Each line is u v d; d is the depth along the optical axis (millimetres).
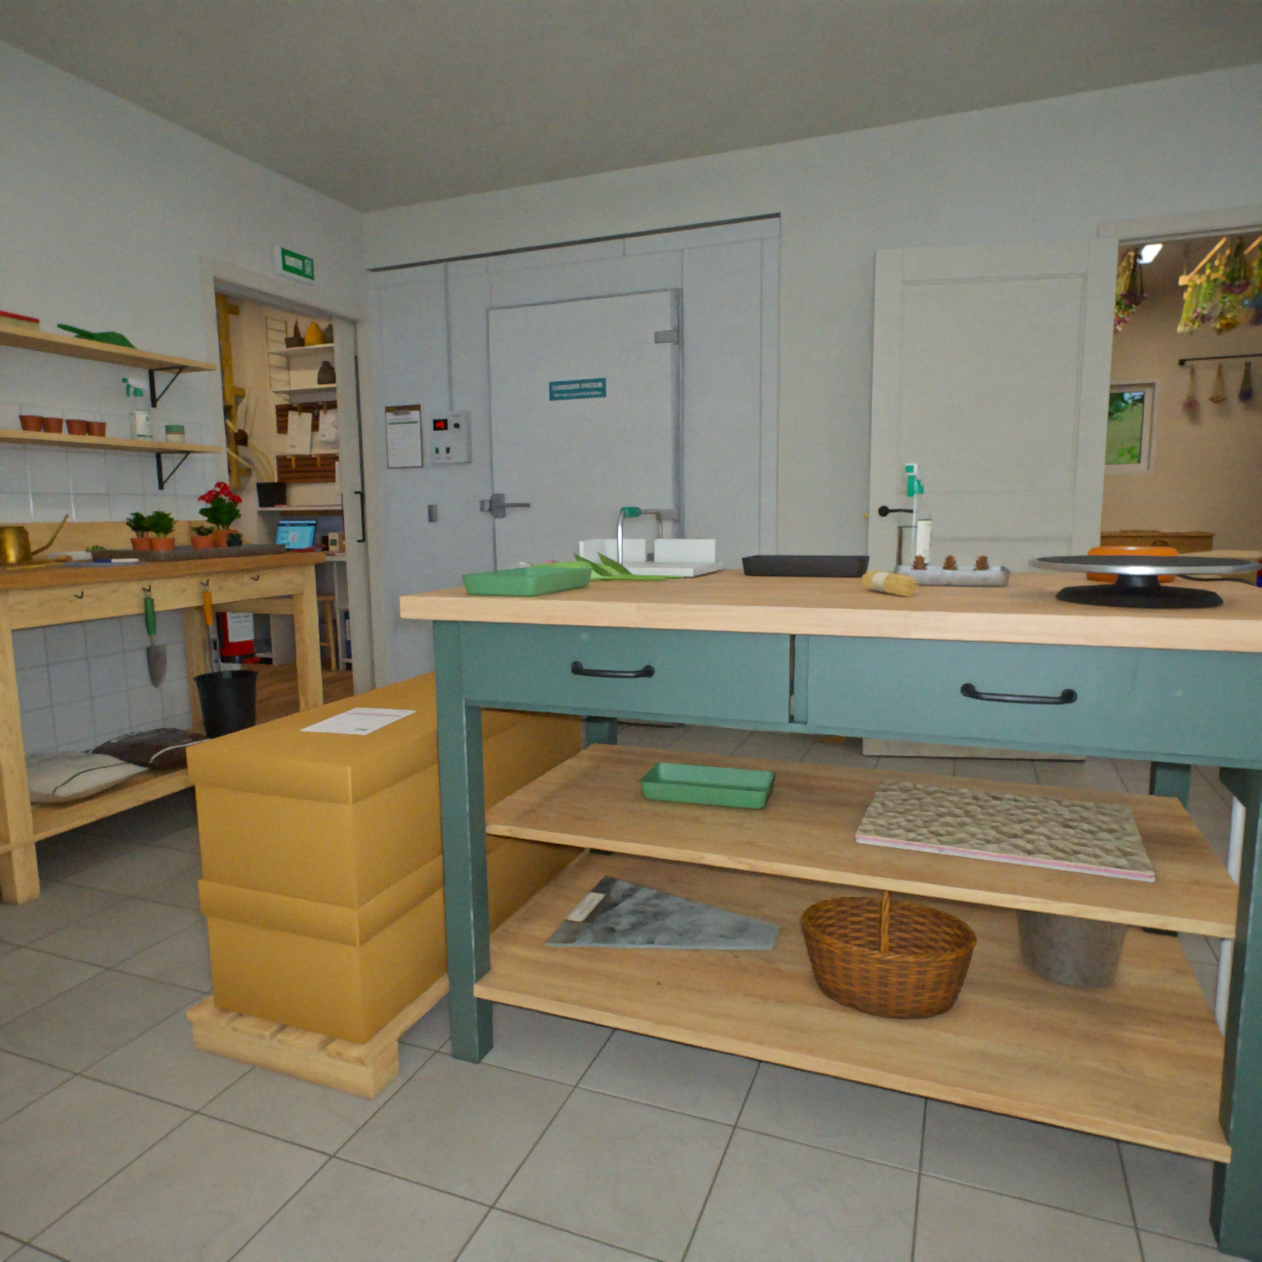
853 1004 1539
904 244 3626
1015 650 1208
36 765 2716
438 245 4418
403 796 1664
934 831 1547
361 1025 1582
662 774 1898
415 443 4611
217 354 3722
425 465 4622
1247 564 1199
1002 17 2809
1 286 2902
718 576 1899
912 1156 1418
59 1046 1742
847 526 3864
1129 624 1128
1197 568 1158
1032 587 1550
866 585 1531
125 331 3327
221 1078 1637
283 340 6408
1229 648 1091
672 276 4003
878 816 1627
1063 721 1197
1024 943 1676
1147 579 1283
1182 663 1136
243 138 3638
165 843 2818
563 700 1479
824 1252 1237
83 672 3221
